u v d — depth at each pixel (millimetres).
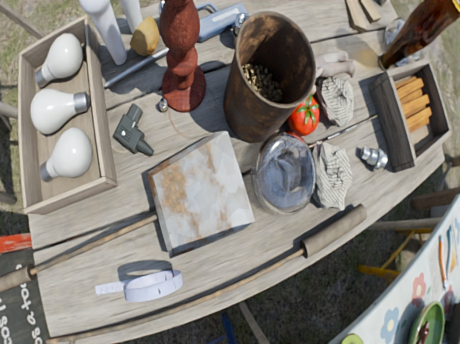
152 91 381
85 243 335
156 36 350
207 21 371
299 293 1039
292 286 1046
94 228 340
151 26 339
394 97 315
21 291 631
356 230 334
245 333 1004
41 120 308
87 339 310
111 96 374
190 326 1022
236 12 375
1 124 1094
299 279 1051
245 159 355
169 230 337
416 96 355
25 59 345
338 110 335
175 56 288
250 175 351
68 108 330
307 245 309
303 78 270
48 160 315
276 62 324
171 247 328
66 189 341
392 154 345
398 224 647
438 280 351
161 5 350
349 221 311
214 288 324
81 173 317
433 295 346
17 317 576
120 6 1313
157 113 368
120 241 336
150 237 337
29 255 720
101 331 304
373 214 338
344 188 318
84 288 323
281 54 304
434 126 346
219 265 330
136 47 351
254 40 298
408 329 339
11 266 627
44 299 318
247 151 357
